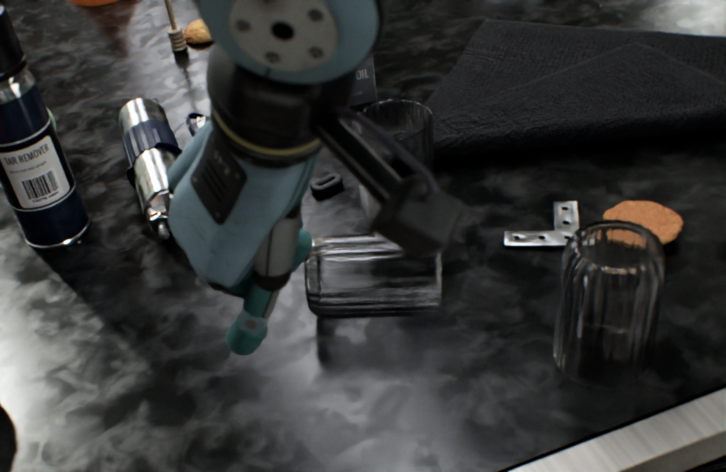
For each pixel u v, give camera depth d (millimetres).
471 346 622
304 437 582
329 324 662
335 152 359
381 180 344
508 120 826
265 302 477
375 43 316
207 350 661
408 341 635
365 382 611
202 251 455
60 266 772
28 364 679
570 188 746
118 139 932
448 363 613
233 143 392
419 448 560
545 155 789
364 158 352
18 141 717
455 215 331
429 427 572
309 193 800
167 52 1083
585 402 568
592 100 830
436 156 790
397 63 968
